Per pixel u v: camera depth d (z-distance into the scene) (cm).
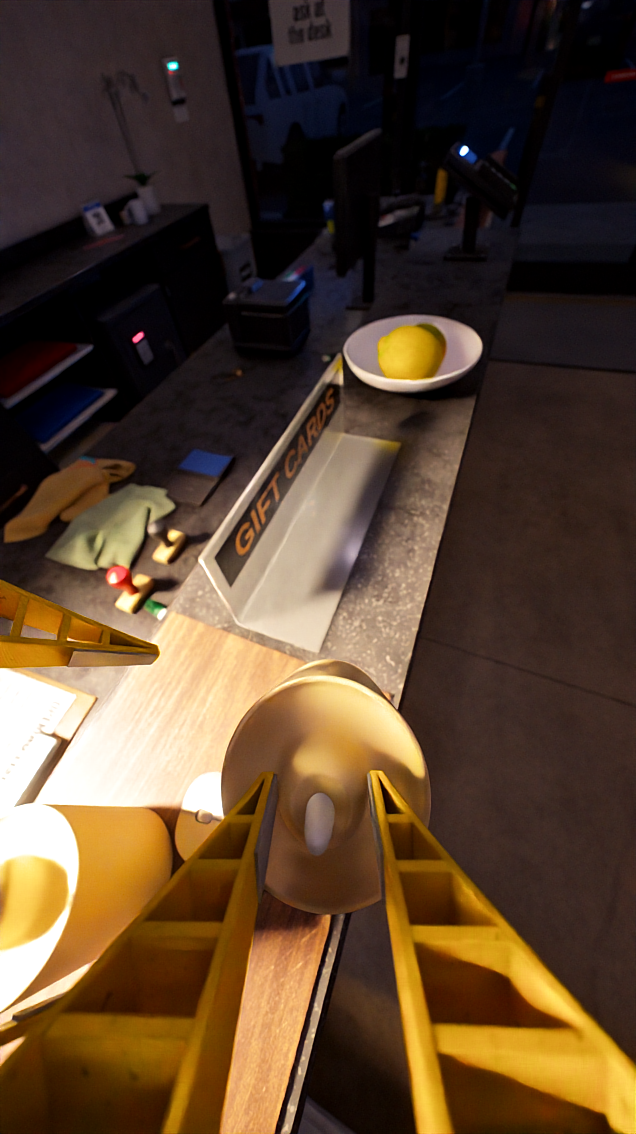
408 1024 6.3
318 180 331.1
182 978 7.3
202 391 97.6
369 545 41.5
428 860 8.5
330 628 36.1
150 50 223.9
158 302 213.2
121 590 62.0
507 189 77.6
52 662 14.2
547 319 280.2
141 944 7.2
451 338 61.1
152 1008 7.4
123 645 15.7
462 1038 5.5
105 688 52.3
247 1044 21.2
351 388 60.8
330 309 120.0
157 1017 5.9
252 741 14.1
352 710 14.1
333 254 151.1
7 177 177.5
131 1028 5.8
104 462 81.1
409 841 9.8
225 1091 6.4
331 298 125.1
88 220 203.8
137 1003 7.4
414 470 47.9
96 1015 6.0
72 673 54.1
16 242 184.7
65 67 187.6
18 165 180.1
